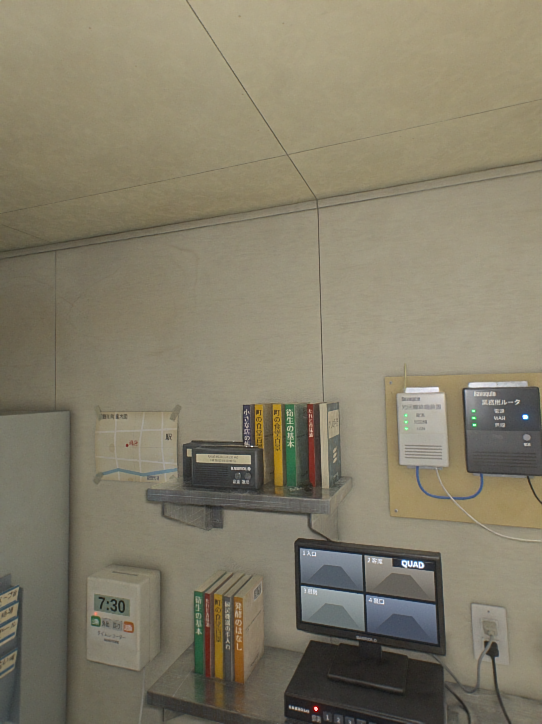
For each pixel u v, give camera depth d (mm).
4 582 1229
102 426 1429
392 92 784
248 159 997
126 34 646
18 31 640
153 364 1381
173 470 1331
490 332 1061
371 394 1149
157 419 1362
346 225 1193
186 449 1176
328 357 1192
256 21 628
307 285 1222
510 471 983
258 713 962
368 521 1136
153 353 1383
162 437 1344
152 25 631
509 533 1028
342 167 1043
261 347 1260
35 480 1335
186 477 1173
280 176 1080
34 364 1546
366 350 1158
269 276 1262
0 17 617
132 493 1384
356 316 1172
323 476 1025
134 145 932
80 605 1429
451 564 1066
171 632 1313
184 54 685
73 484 1463
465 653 1048
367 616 1008
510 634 1018
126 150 951
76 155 968
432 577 965
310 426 1048
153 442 1350
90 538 1429
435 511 1072
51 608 1373
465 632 1049
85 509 1442
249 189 1146
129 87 756
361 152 979
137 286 1415
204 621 1107
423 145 958
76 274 1502
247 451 1037
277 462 1065
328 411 1045
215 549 1278
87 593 1294
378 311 1153
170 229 1374
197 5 600
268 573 1220
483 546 1045
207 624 1091
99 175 1058
